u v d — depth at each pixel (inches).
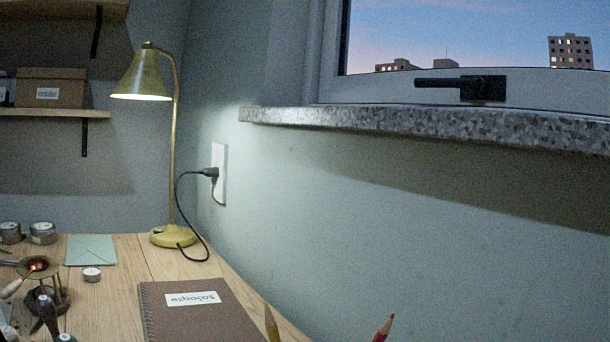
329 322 15.10
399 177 12.12
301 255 17.13
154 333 12.51
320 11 21.44
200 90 32.10
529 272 7.65
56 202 31.27
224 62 26.83
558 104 9.71
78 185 33.27
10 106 25.66
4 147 25.58
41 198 29.77
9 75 21.98
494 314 8.40
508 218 8.48
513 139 7.45
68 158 32.13
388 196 12.53
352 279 13.95
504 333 7.93
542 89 10.27
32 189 28.83
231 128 24.88
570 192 6.82
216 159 26.45
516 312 7.75
